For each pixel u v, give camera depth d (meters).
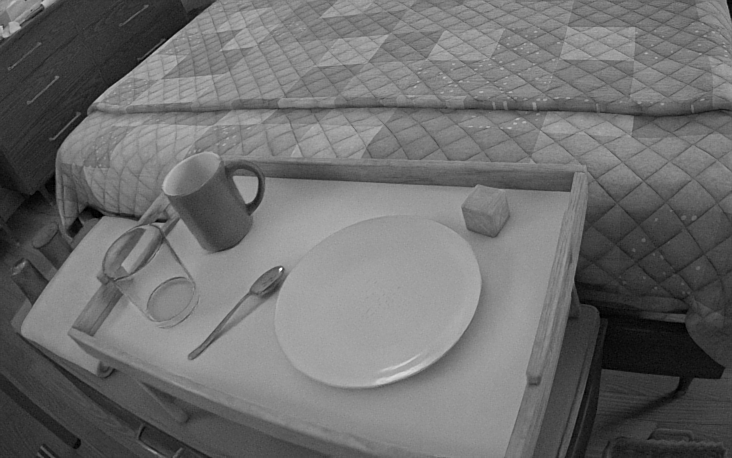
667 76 0.756
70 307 0.911
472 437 0.382
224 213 0.614
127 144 1.147
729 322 0.578
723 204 0.562
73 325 0.571
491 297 0.479
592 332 0.641
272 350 0.505
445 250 0.524
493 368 0.424
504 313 0.462
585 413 0.597
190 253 0.657
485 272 0.503
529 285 0.476
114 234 1.056
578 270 0.721
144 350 0.550
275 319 0.508
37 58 2.183
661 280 0.653
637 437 0.904
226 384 0.487
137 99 1.331
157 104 1.255
